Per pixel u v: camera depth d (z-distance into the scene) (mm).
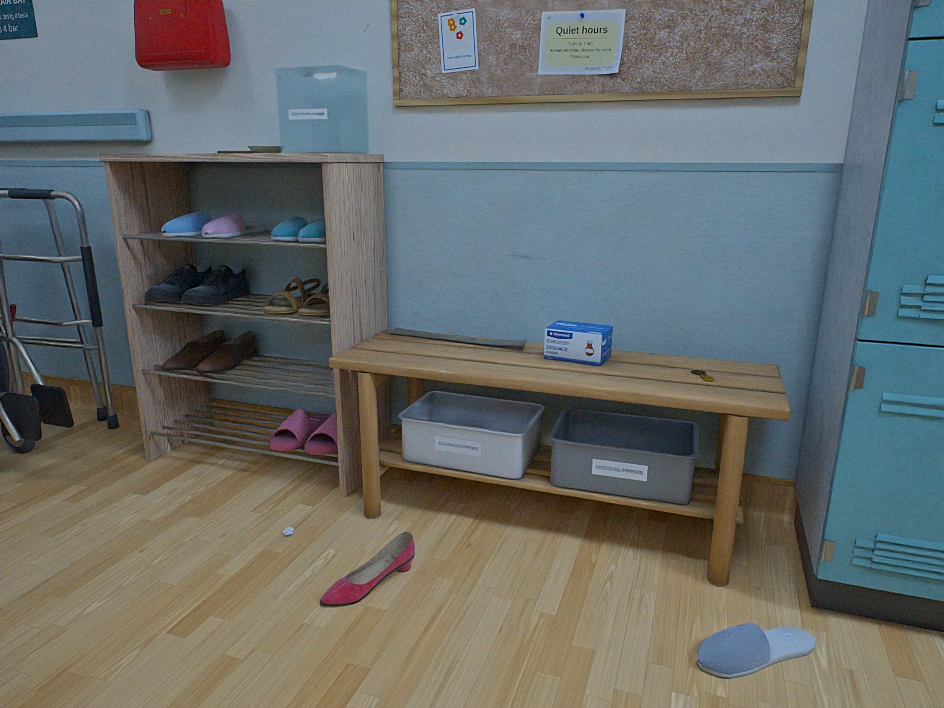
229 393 2409
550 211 1854
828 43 1542
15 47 2324
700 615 1460
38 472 2117
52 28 2251
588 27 1689
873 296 1243
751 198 1678
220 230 1911
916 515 1319
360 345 1872
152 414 2184
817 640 1384
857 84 1516
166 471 2126
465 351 1816
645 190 1757
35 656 1334
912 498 1313
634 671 1299
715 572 1550
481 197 1909
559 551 1697
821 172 1613
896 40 1199
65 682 1268
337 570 1616
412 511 1888
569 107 1767
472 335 2031
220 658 1330
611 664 1317
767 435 1817
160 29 1972
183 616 1452
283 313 1908
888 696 1240
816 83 1570
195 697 1233
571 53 1719
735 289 1747
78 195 2402
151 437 2189
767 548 1713
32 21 2269
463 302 2012
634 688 1257
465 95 1838
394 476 2097
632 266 1819
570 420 1863
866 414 1301
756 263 1714
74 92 2290
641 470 1612
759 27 1568
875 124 1297
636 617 1453
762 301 1732
